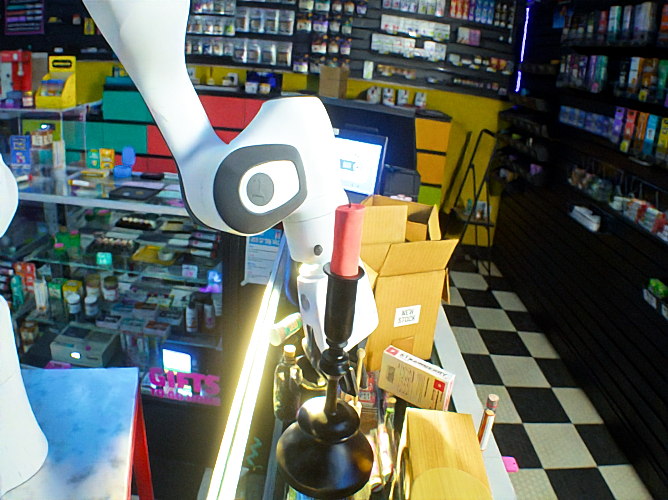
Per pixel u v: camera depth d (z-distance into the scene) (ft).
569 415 7.443
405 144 5.094
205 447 5.669
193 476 5.617
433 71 12.428
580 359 8.382
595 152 8.392
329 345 1.738
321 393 2.311
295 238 1.867
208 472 5.719
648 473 5.896
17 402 1.802
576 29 8.300
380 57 12.314
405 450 1.732
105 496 1.860
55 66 5.223
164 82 1.726
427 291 2.569
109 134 11.401
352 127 5.130
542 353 9.258
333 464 1.799
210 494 1.701
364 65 12.395
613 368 7.258
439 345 2.900
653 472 5.788
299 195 1.709
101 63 12.338
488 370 8.554
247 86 11.336
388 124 4.957
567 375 8.568
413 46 11.980
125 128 11.362
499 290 11.939
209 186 1.627
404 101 12.333
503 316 10.623
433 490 1.300
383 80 12.516
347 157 4.832
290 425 2.050
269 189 1.639
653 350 6.250
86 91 12.574
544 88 10.809
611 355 7.366
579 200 8.942
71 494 1.823
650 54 6.619
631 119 6.466
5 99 4.997
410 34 11.830
